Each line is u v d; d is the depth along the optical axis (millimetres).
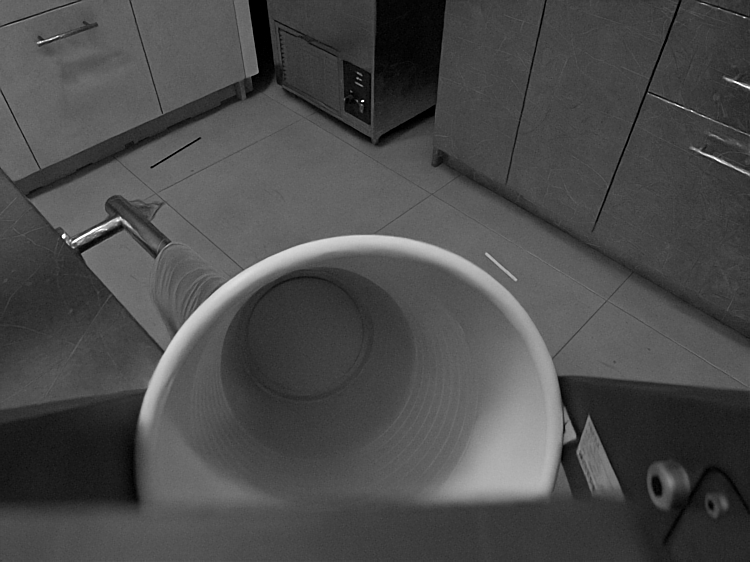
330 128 1992
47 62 1534
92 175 1813
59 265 335
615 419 92
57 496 73
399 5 1608
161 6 1679
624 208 1392
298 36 1833
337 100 1890
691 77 1117
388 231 1642
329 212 1696
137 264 1550
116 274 1525
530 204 1681
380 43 1637
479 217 1685
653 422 80
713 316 1432
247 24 1926
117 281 1508
